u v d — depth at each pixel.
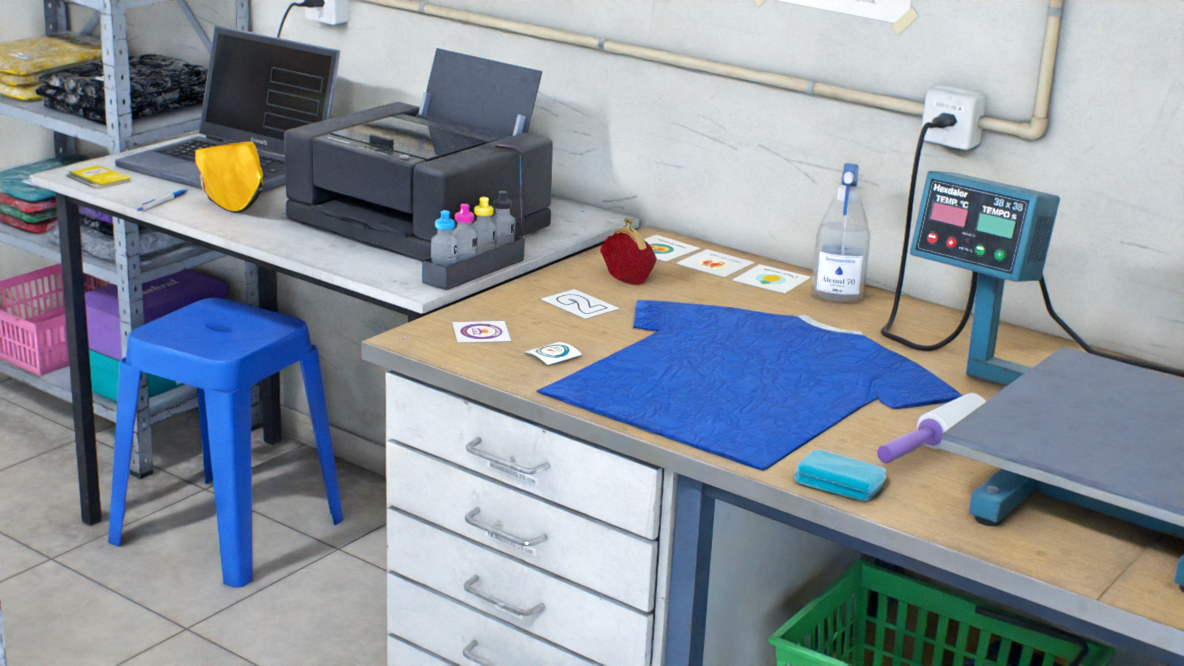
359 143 2.943
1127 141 2.589
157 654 3.116
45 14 4.020
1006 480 2.164
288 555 3.467
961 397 2.379
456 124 3.119
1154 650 1.990
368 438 3.819
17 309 4.499
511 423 2.475
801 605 2.804
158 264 3.649
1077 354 2.363
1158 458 2.065
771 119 2.956
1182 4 2.483
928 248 2.459
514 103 3.077
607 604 2.462
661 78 3.070
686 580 2.388
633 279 2.871
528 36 3.225
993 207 2.400
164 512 3.612
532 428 2.453
